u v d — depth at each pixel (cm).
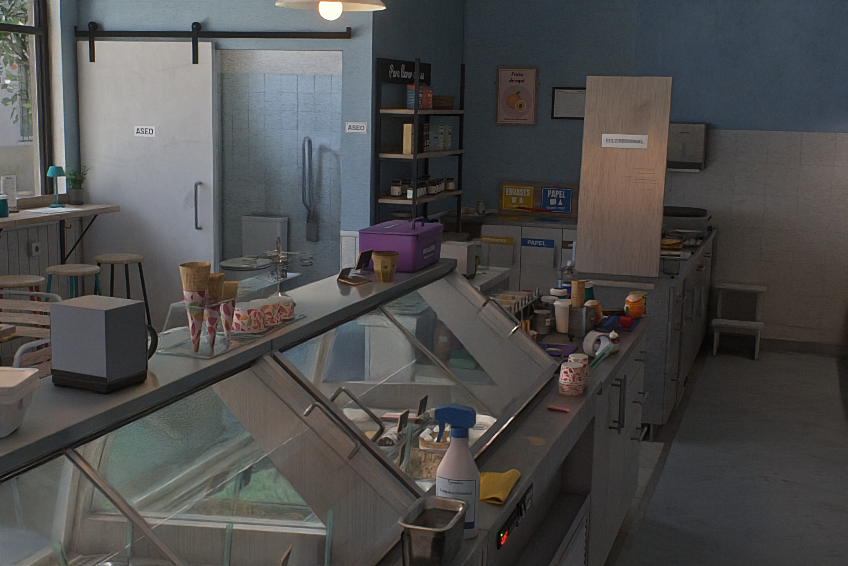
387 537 216.2
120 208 758.8
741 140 812.4
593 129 588.4
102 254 769.1
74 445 180.1
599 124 587.2
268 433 241.1
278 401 239.1
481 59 866.4
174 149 738.4
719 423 636.6
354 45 692.6
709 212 827.4
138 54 736.4
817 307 812.7
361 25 689.1
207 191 735.1
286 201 938.7
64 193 748.2
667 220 759.8
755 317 828.0
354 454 230.5
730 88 809.9
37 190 761.4
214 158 732.4
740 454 580.8
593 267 591.6
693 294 632.9
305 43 703.0
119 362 195.6
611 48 833.1
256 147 940.2
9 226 645.2
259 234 931.3
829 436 616.8
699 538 466.8
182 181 740.1
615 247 587.4
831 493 525.7
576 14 837.7
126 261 706.0
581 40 839.4
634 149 582.0
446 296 370.0
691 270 656.9
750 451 586.3
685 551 452.9
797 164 802.4
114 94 746.9
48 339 455.0
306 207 920.2
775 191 810.1
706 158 822.3
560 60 846.7
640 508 499.2
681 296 614.2
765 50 798.4
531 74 854.5
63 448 176.3
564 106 849.9
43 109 744.2
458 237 775.4
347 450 235.6
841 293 805.9
